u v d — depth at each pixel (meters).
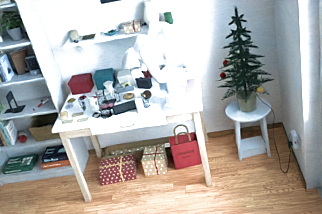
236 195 3.169
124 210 3.273
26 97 3.730
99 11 3.343
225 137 3.840
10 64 3.572
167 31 2.993
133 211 3.243
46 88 3.675
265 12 3.292
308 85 2.654
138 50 2.923
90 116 3.128
